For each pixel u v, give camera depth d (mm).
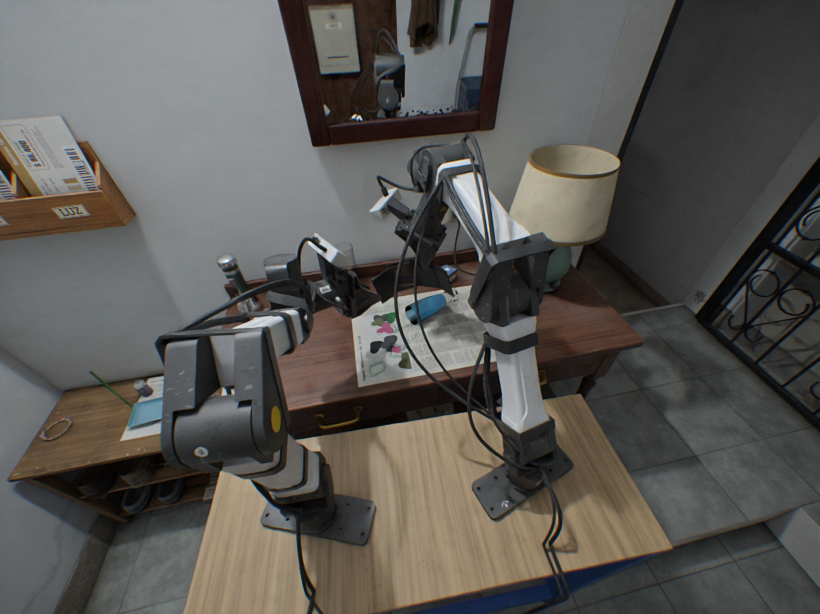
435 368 803
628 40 790
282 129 770
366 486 636
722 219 1635
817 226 1295
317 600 517
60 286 916
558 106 860
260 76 697
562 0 713
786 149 1354
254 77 696
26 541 986
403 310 955
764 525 1228
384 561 551
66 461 974
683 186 1800
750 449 1250
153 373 1205
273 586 532
